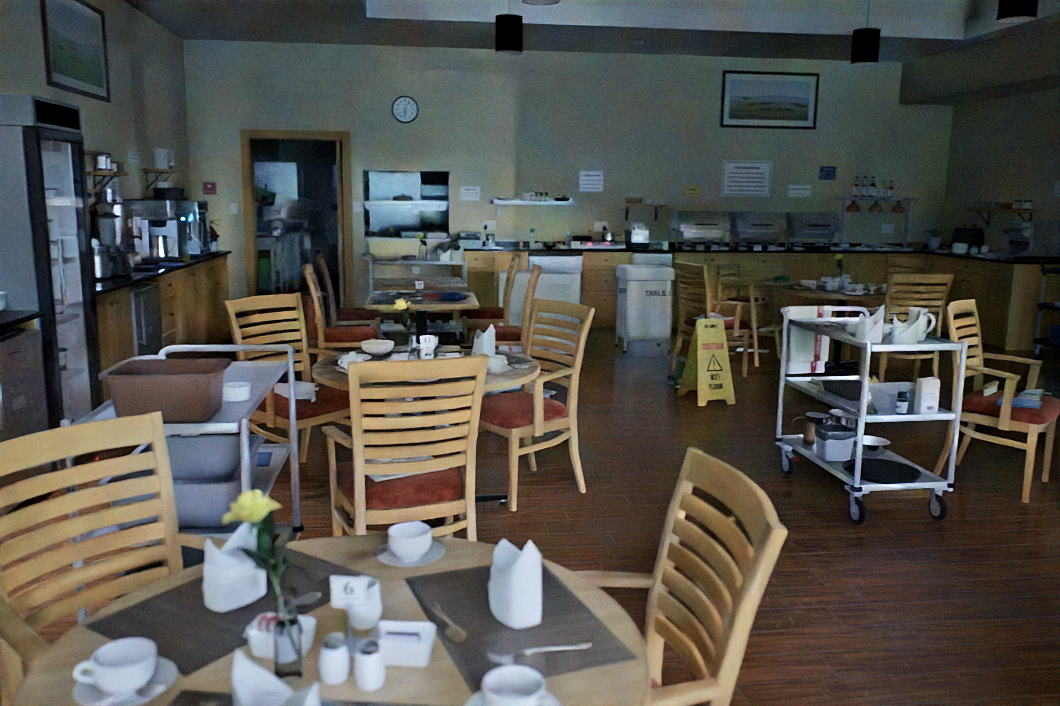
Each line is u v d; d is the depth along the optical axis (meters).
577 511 4.171
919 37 8.838
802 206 10.659
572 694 1.376
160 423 2.153
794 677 2.753
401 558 1.851
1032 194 9.291
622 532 3.919
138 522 2.532
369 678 1.372
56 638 2.934
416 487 3.083
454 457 3.068
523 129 10.083
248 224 9.882
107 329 5.419
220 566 1.620
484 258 9.626
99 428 2.059
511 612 1.575
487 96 9.967
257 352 4.485
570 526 3.982
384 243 10.122
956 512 4.223
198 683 1.393
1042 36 8.123
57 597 3.227
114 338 5.540
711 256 9.889
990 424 4.433
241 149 9.728
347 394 4.463
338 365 3.951
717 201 10.518
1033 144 9.269
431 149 9.997
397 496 3.041
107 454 4.971
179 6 7.785
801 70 10.357
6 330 4.190
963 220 10.480
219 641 1.522
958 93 9.454
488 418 4.167
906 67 10.403
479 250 9.575
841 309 4.775
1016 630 3.072
